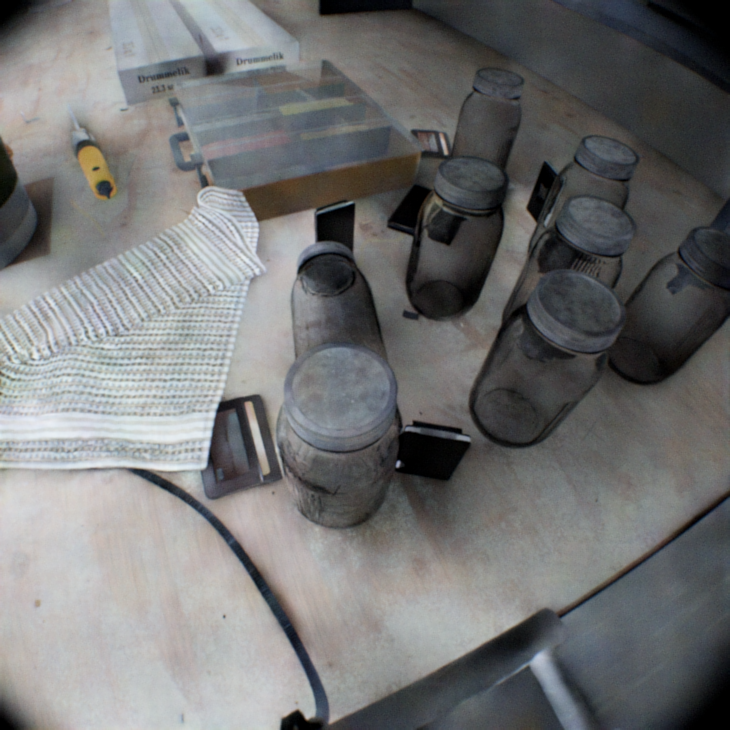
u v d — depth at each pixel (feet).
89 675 1.014
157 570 1.187
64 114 2.846
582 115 3.073
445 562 1.234
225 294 1.806
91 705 0.971
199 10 3.613
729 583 0.554
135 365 1.581
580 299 1.050
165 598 1.145
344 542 1.258
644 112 2.827
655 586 0.845
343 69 3.347
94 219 2.105
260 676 1.047
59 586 1.138
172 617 1.118
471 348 1.699
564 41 3.186
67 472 1.340
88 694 0.986
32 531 1.222
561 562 1.237
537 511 1.329
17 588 1.122
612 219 1.265
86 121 2.766
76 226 2.071
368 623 1.134
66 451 1.358
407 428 1.165
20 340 1.628
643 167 2.658
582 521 1.311
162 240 1.946
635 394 1.599
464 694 0.384
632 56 2.725
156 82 2.862
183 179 2.325
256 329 1.716
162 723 0.966
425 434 1.151
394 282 1.899
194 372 1.573
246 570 1.201
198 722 0.975
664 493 1.367
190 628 1.105
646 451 1.458
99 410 1.451
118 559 1.196
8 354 1.588
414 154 2.169
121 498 1.302
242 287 1.833
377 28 4.092
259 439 1.416
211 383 1.547
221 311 1.750
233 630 1.109
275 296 1.825
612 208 1.303
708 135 2.467
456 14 4.168
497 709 0.636
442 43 3.888
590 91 3.166
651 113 2.781
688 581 0.718
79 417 1.414
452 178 1.349
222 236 1.994
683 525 1.302
